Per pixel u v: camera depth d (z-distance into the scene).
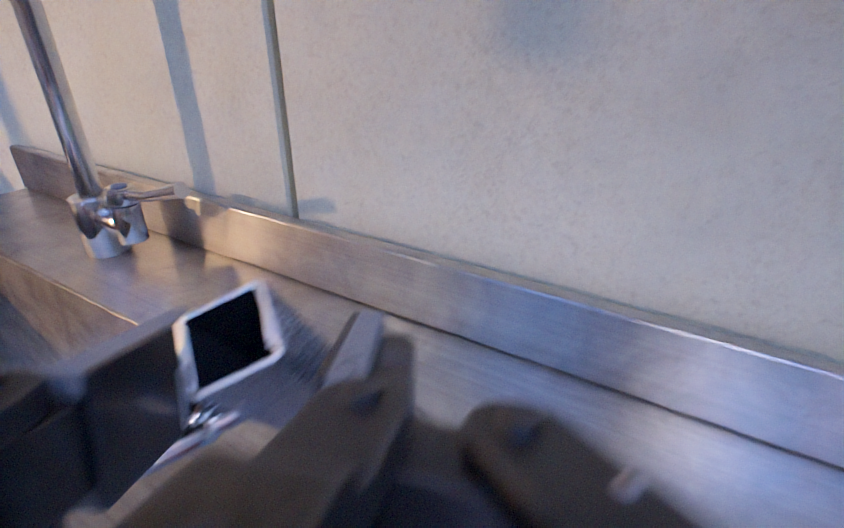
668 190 0.261
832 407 0.245
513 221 0.317
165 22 0.405
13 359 0.592
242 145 0.420
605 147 0.268
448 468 0.050
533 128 0.285
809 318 0.252
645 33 0.237
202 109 0.427
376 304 0.387
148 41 0.426
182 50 0.409
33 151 0.595
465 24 0.280
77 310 0.419
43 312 0.466
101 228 0.448
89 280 0.425
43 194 0.625
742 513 0.232
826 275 0.240
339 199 0.389
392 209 0.365
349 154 0.364
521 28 0.265
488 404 0.055
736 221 0.251
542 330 0.316
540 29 0.260
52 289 0.430
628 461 0.259
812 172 0.226
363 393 0.054
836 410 0.245
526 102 0.280
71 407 0.063
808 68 0.212
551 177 0.291
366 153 0.355
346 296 0.402
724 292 0.268
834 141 0.217
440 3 0.282
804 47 0.209
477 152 0.309
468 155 0.314
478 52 0.282
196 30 0.391
